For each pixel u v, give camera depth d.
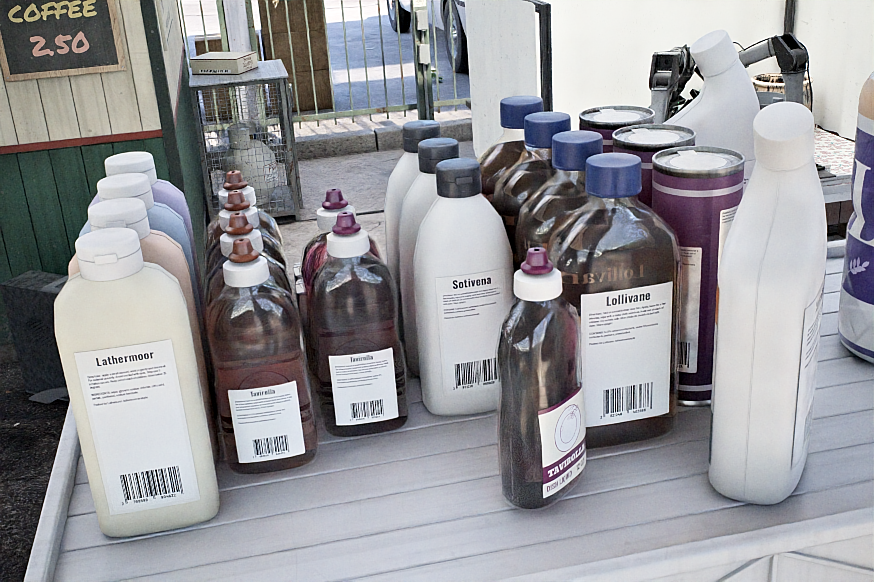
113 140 3.988
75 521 0.643
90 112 3.937
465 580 0.566
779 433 0.589
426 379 0.728
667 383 0.672
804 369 0.583
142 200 0.677
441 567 0.578
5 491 3.309
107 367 0.576
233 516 0.637
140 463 0.603
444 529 0.611
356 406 0.703
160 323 0.575
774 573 0.575
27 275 3.820
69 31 3.798
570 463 0.625
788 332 0.564
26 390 3.921
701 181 0.663
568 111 4.167
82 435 0.593
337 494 0.653
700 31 4.151
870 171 0.722
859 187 0.737
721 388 0.595
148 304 0.569
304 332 0.798
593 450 0.683
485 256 0.692
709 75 0.826
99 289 0.561
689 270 0.689
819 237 0.575
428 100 6.901
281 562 0.591
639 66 4.152
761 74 4.085
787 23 4.161
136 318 0.570
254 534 0.618
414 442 0.707
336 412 0.704
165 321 0.575
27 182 3.982
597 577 0.547
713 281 0.691
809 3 4.069
